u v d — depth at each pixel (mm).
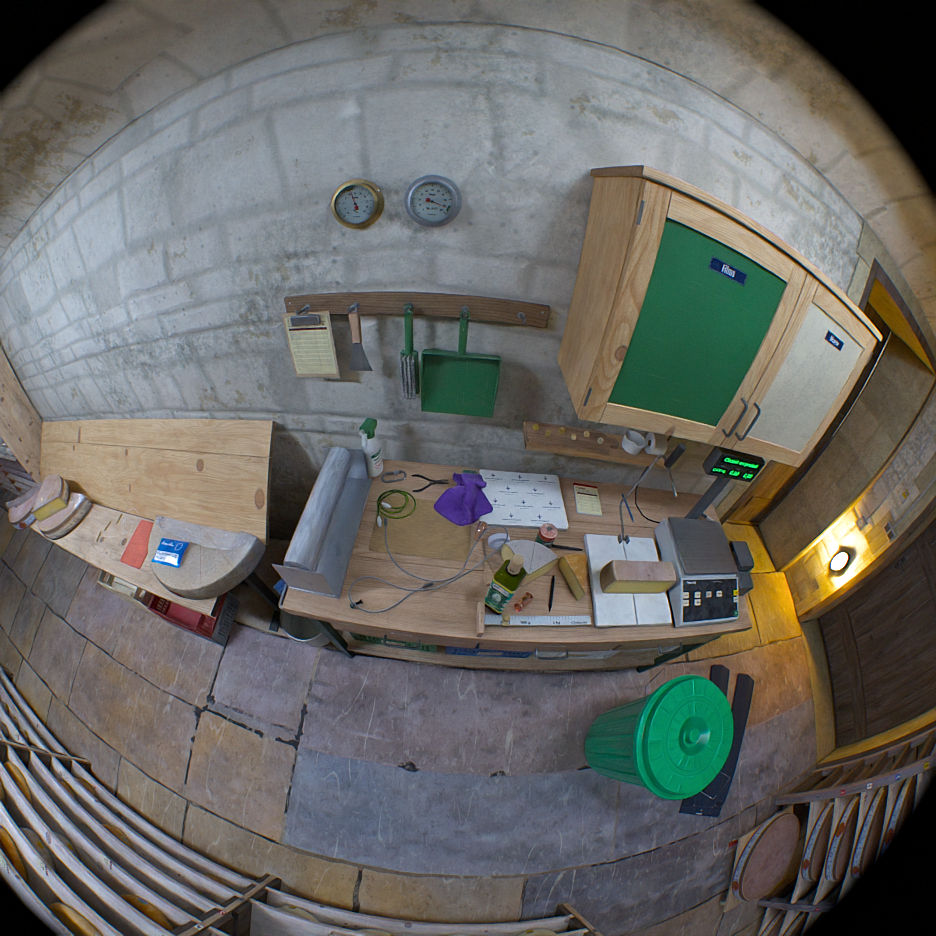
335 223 711
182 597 1048
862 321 268
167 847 607
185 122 381
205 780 1045
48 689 1030
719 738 723
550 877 787
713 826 736
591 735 1250
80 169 339
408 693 1505
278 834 928
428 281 833
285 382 1152
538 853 900
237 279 836
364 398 1181
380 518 1156
